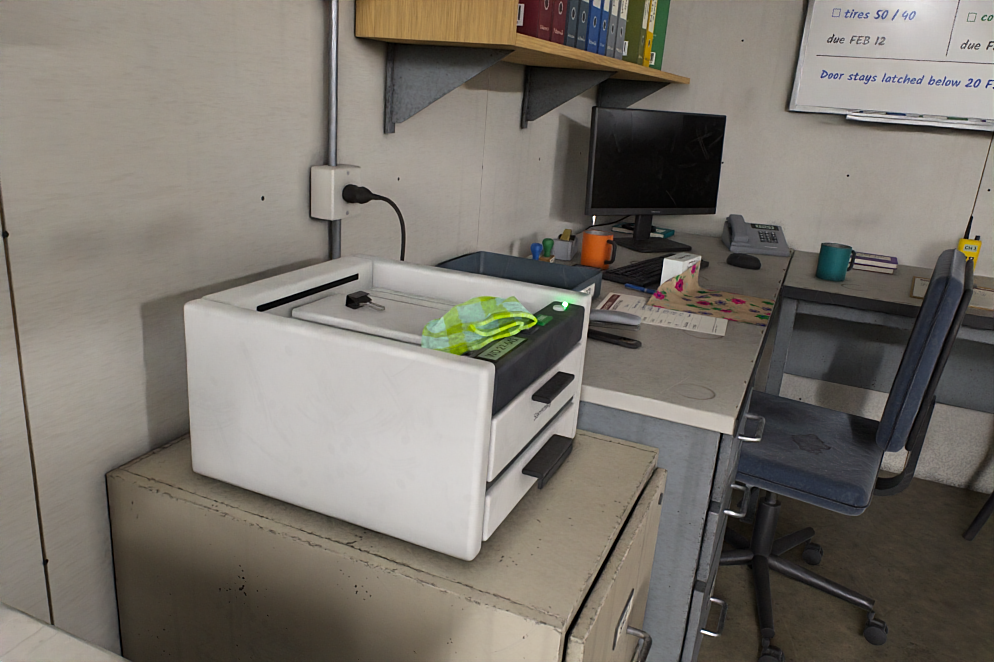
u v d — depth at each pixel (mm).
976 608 1975
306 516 914
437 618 814
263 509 922
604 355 1382
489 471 832
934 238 2470
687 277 1867
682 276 1838
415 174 1574
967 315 1903
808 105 2501
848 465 1646
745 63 2561
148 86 929
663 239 2531
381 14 1258
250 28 1067
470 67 1341
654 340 1492
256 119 1112
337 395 849
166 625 1005
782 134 2571
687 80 2563
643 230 2481
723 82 2603
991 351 2442
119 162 911
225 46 1031
